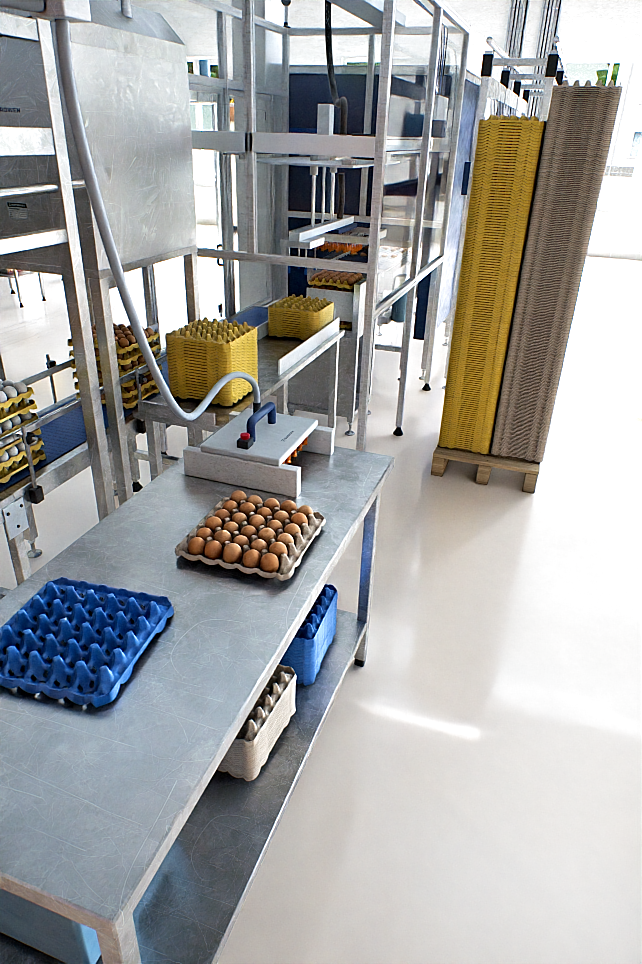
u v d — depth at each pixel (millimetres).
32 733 1100
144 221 2411
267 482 1845
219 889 1507
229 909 1469
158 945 1400
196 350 2619
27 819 964
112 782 1023
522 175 3114
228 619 1372
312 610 2105
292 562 1515
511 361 3512
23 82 2019
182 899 1485
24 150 1820
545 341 3408
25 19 1743
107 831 952
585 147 2993
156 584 1469
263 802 1706
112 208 2230
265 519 1653
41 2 908
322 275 4097
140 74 2238
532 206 3454
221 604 1414
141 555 1566
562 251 3198
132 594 1399
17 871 897
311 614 2103
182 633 1329
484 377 3598
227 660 1266
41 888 878
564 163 3036
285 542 1550
